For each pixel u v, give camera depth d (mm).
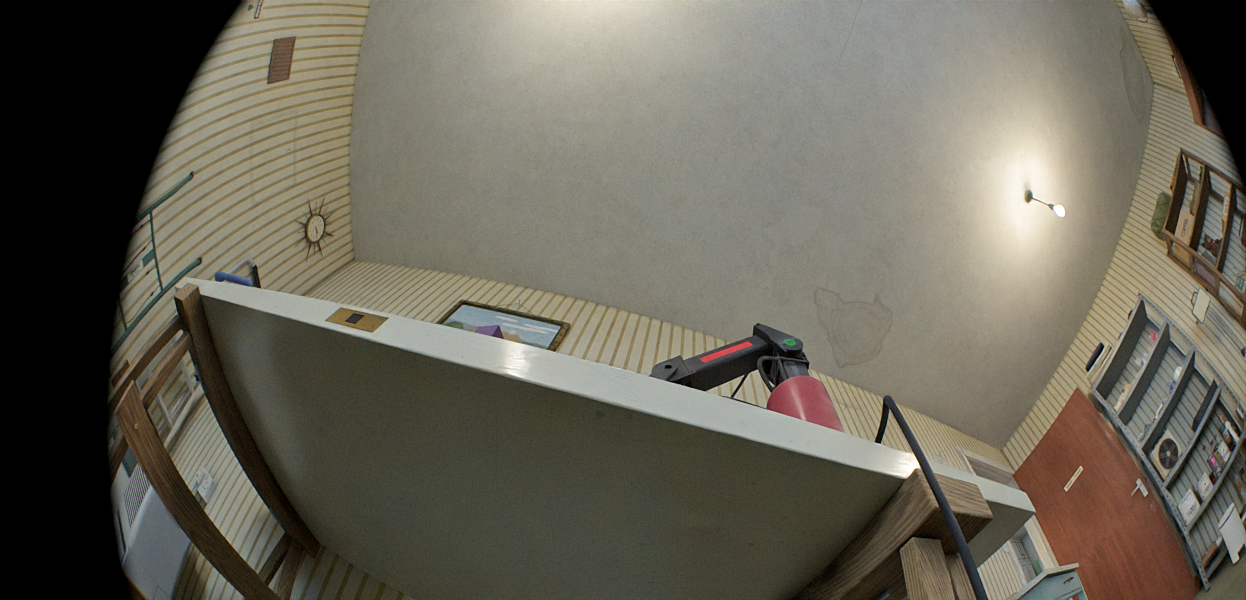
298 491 354
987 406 2262
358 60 635
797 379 375
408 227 1440
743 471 270
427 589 506
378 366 204
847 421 1811
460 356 212
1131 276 999
